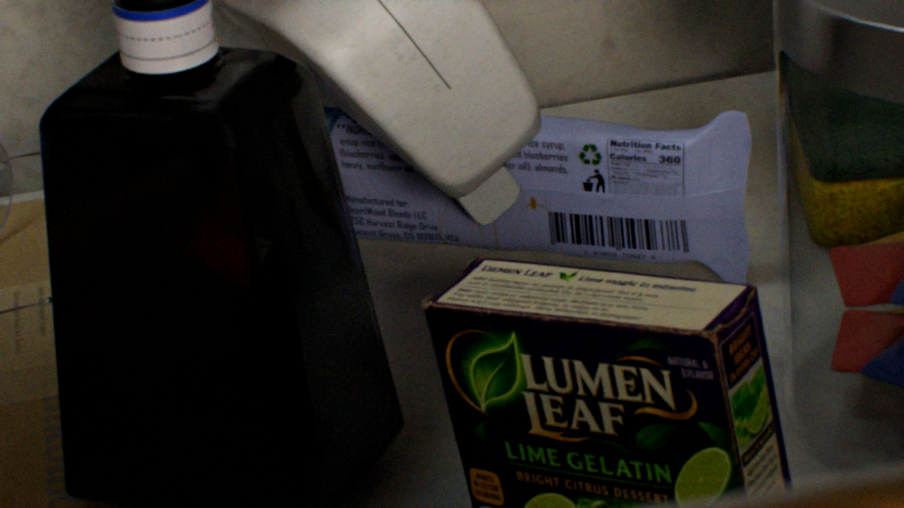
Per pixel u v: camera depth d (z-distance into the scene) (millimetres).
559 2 871
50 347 715
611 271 575
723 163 693
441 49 607
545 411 574
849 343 645
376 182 733
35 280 756
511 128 621
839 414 645
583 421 568
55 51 848
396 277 742
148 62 567
